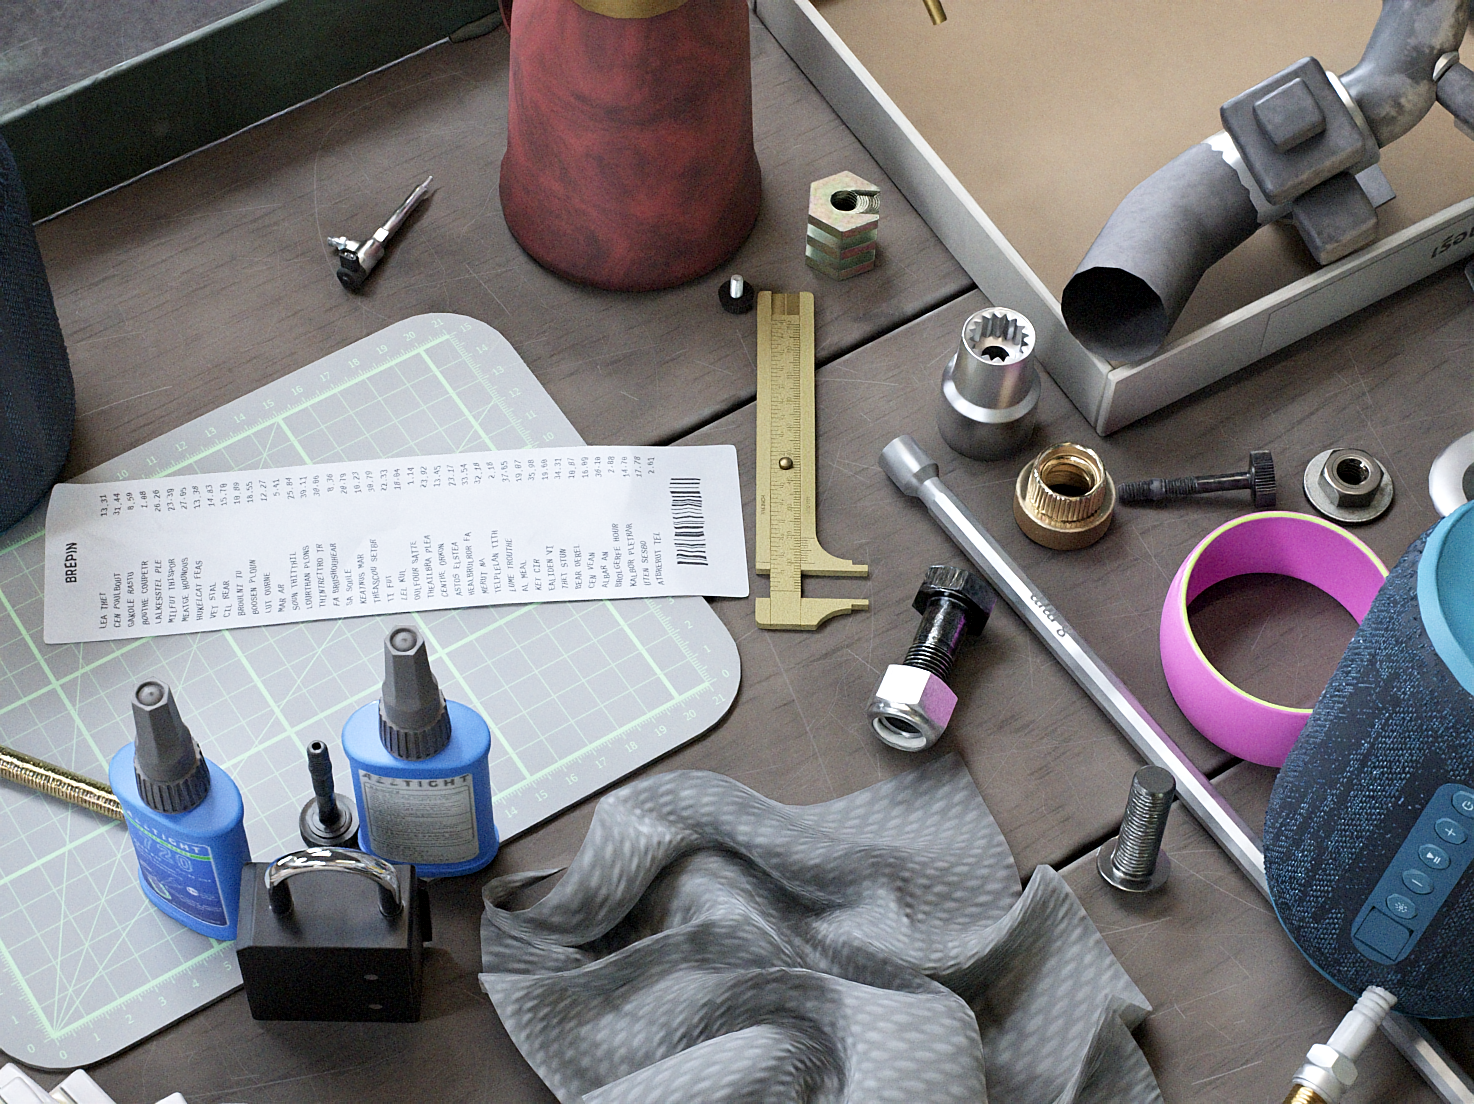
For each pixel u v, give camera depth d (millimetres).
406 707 773
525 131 929
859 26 1025
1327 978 822
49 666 878
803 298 961
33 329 853
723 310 961
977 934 823
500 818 855
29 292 845
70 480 914
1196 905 850
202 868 796
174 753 762
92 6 1766
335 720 871
